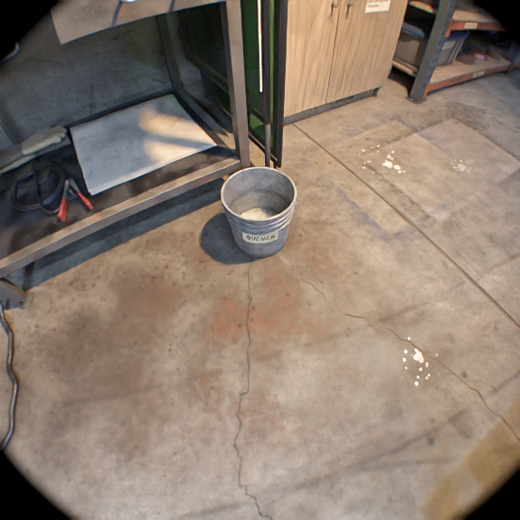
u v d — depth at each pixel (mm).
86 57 1079
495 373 794
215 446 710
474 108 1639
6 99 997
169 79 1353
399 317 903
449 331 873
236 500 640
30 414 731
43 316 904
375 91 1642
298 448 707
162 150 1036
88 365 820
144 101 1259
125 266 1013
